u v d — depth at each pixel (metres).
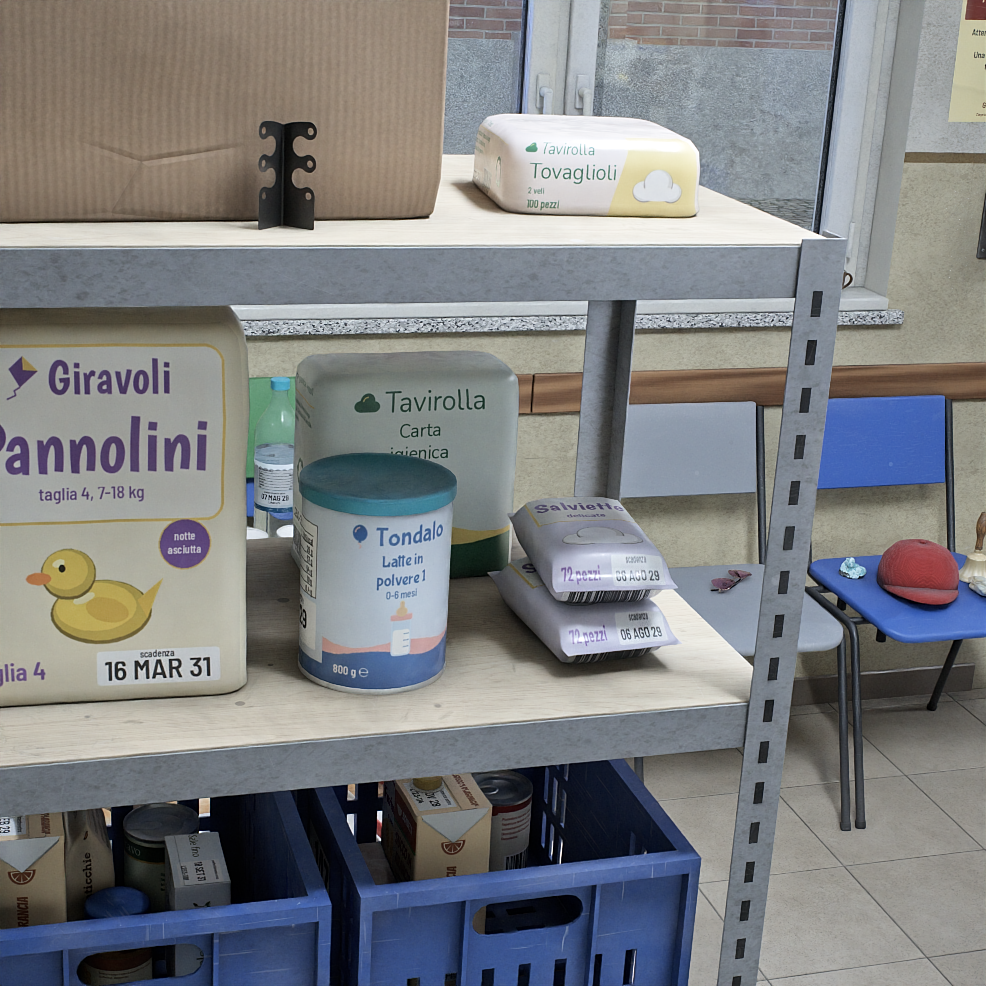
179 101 1.213
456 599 1.592
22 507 1.287
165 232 1.202
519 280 1.242
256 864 1.673
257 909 1.377
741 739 1.431
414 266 1.216
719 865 3.552
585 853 1.724
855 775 3.725
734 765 3.972
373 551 1.354
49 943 1.329
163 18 1.188
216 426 1.302
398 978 1.453
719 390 3.932
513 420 1.608
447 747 1.351
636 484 3.872
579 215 1.357
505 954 1.477
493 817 1.773
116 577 1.324
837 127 3.910
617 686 1.433
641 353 3.861
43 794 1.265
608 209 1.358
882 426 4.041
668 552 4.049
